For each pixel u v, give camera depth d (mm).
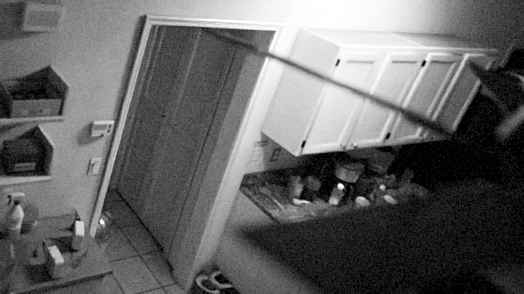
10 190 2741
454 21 4066
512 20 4446
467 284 4125
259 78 3298
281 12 3149
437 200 667
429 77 3608
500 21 4368
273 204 3568
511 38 4571
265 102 3443
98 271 2656
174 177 4141
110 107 2832
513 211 668
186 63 4020
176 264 3972
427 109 3783
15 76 2470
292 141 3319
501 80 1297
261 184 3777
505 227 618
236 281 3725
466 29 4192
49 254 2563
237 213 3717
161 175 4287
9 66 2432
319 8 3294
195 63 3941
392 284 466
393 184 4138
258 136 3562
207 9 2862
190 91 3986
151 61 4415
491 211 658
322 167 3761
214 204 3637
